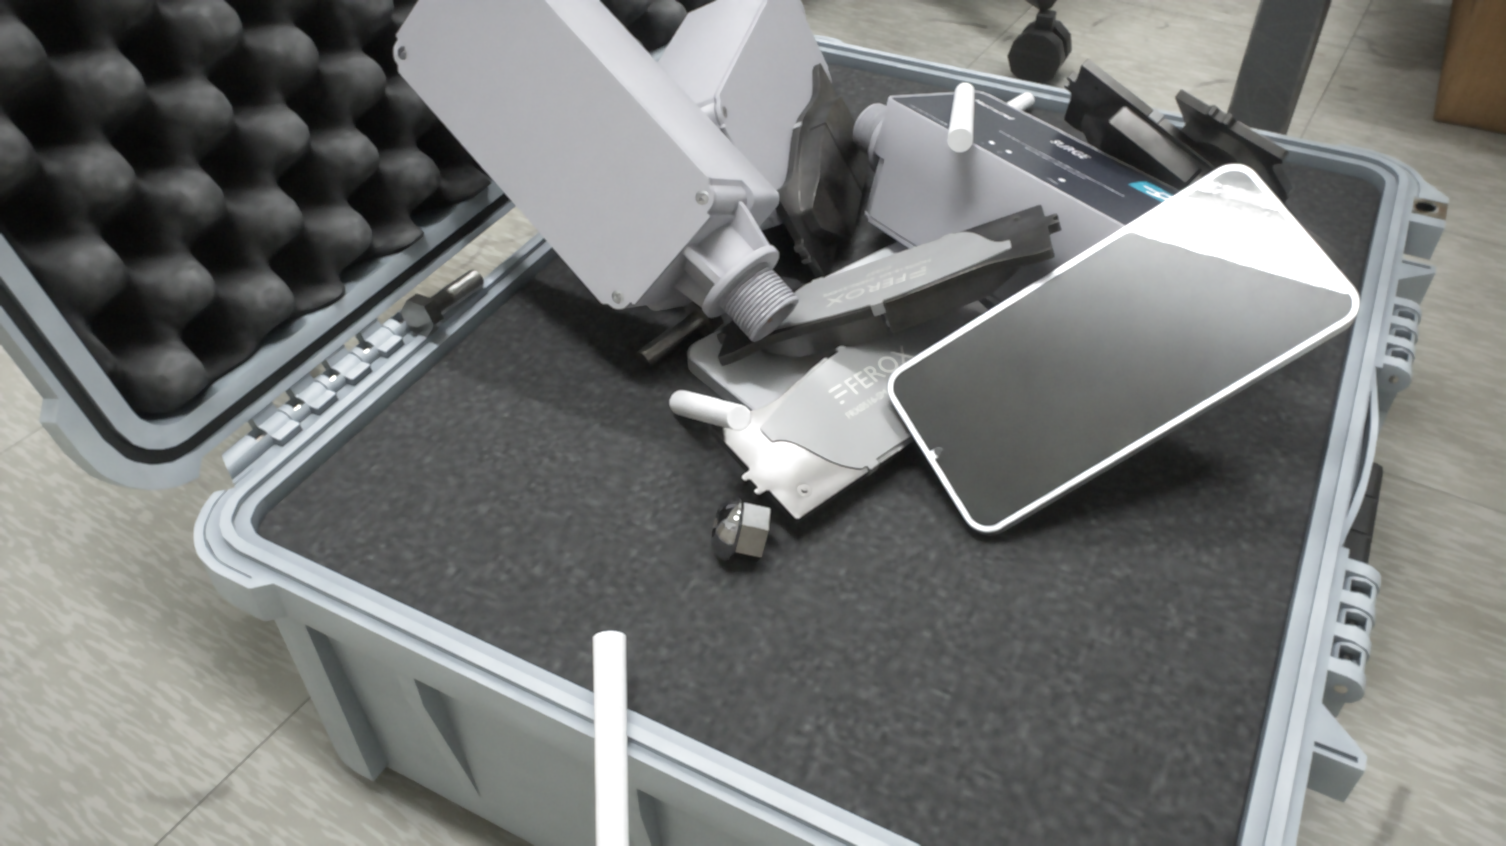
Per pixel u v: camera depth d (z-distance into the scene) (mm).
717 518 433
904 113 539
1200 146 505
